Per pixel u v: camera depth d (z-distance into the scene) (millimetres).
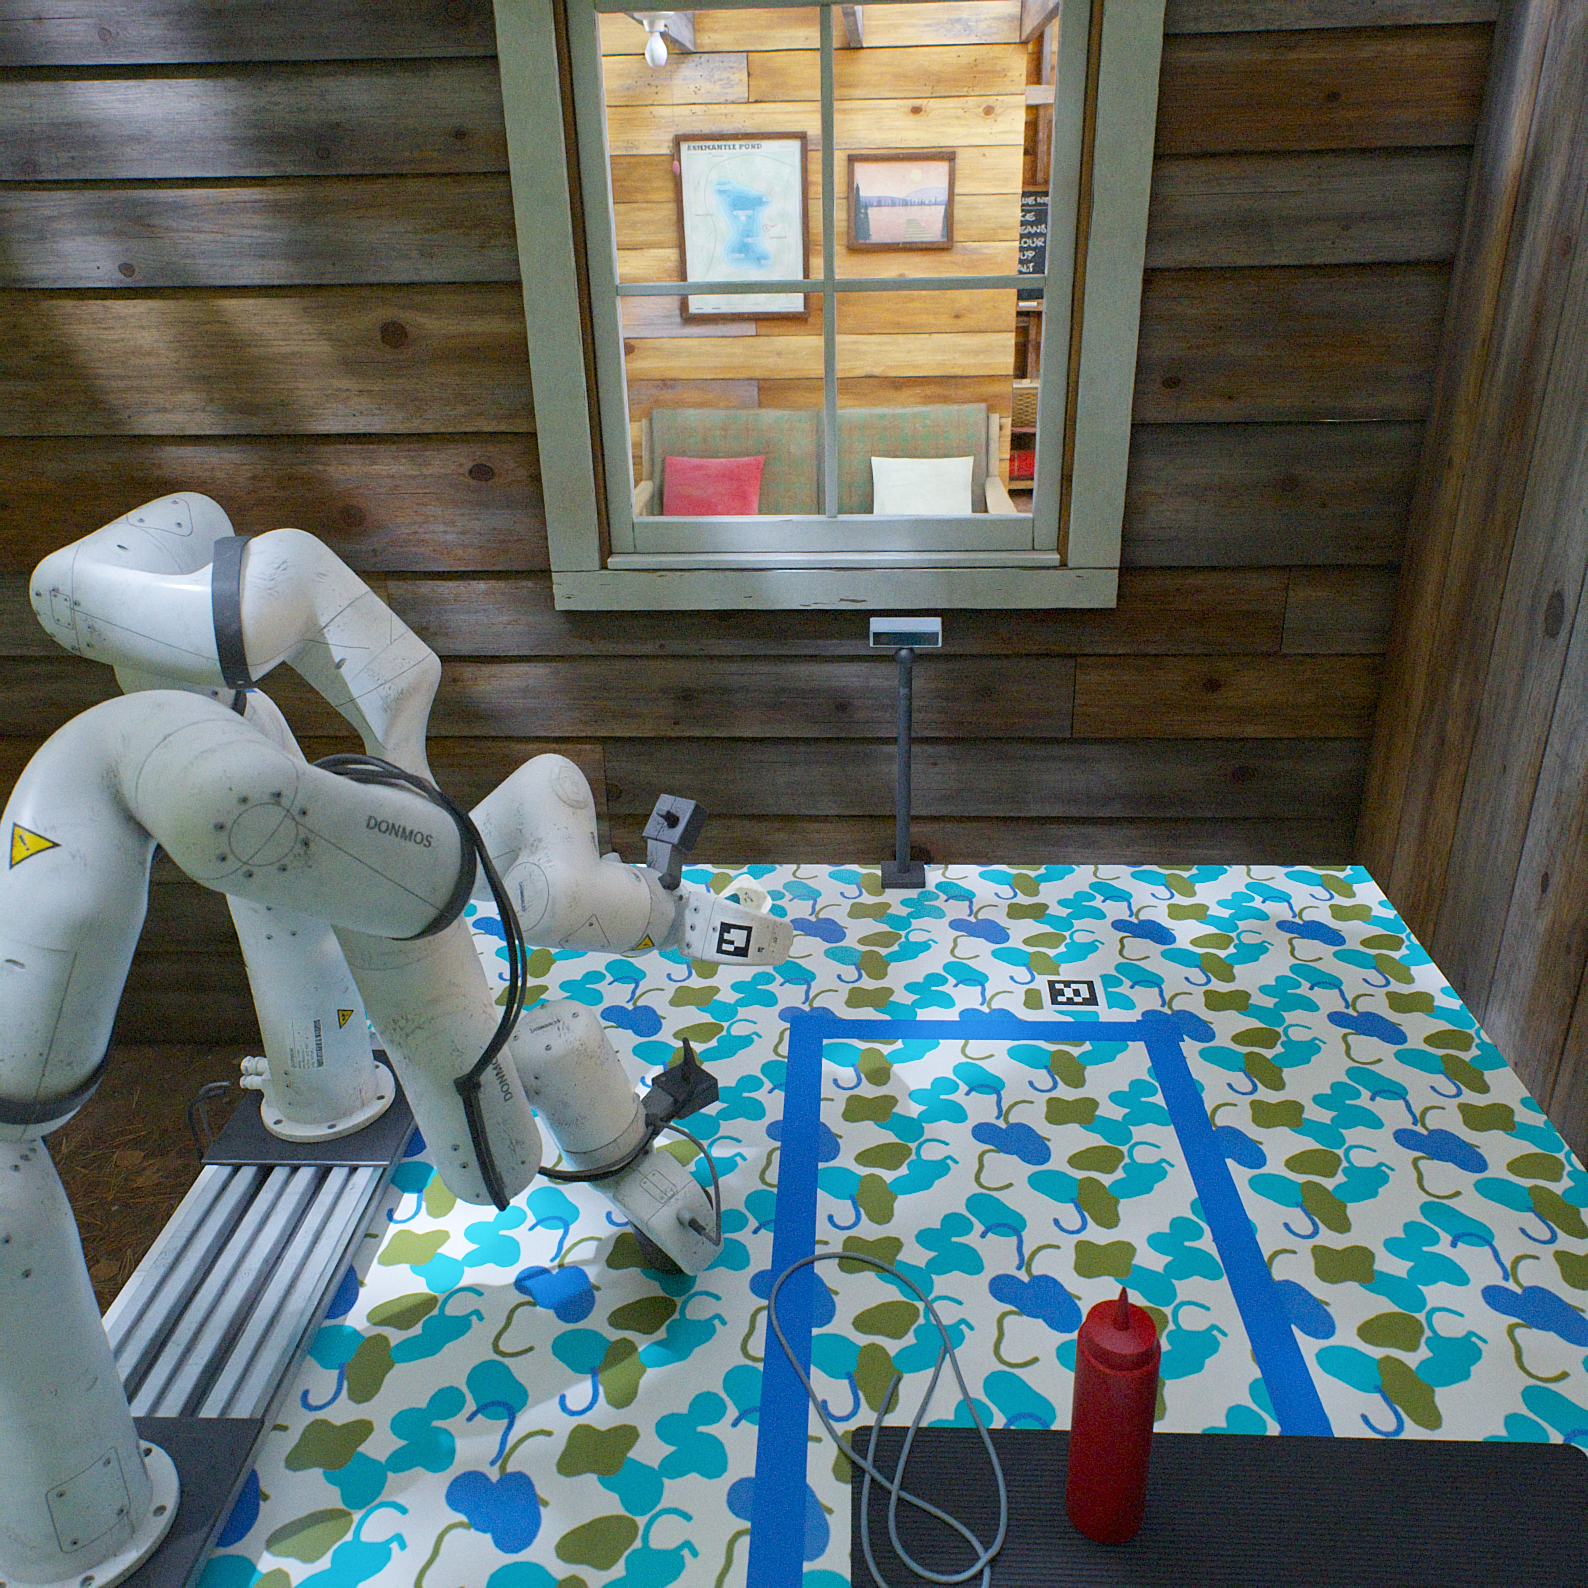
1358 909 1729
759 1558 932
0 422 2376
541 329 2235
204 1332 1086
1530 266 1875
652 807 2614
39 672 2578
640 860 2668
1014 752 2527
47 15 2108
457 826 832
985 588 2373
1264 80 2046
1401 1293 1139
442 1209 1257
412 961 899
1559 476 1788
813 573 2380
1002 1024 1510
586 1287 1164
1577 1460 988
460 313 2257
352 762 879
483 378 2295
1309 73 2039
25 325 2308
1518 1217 1218
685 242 5152
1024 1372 1071
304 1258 1153
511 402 2308
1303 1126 1339
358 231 2211
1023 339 7809
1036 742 2517
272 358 2304
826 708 2509
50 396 2353
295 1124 1288
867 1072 1435
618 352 2277
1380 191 2099
